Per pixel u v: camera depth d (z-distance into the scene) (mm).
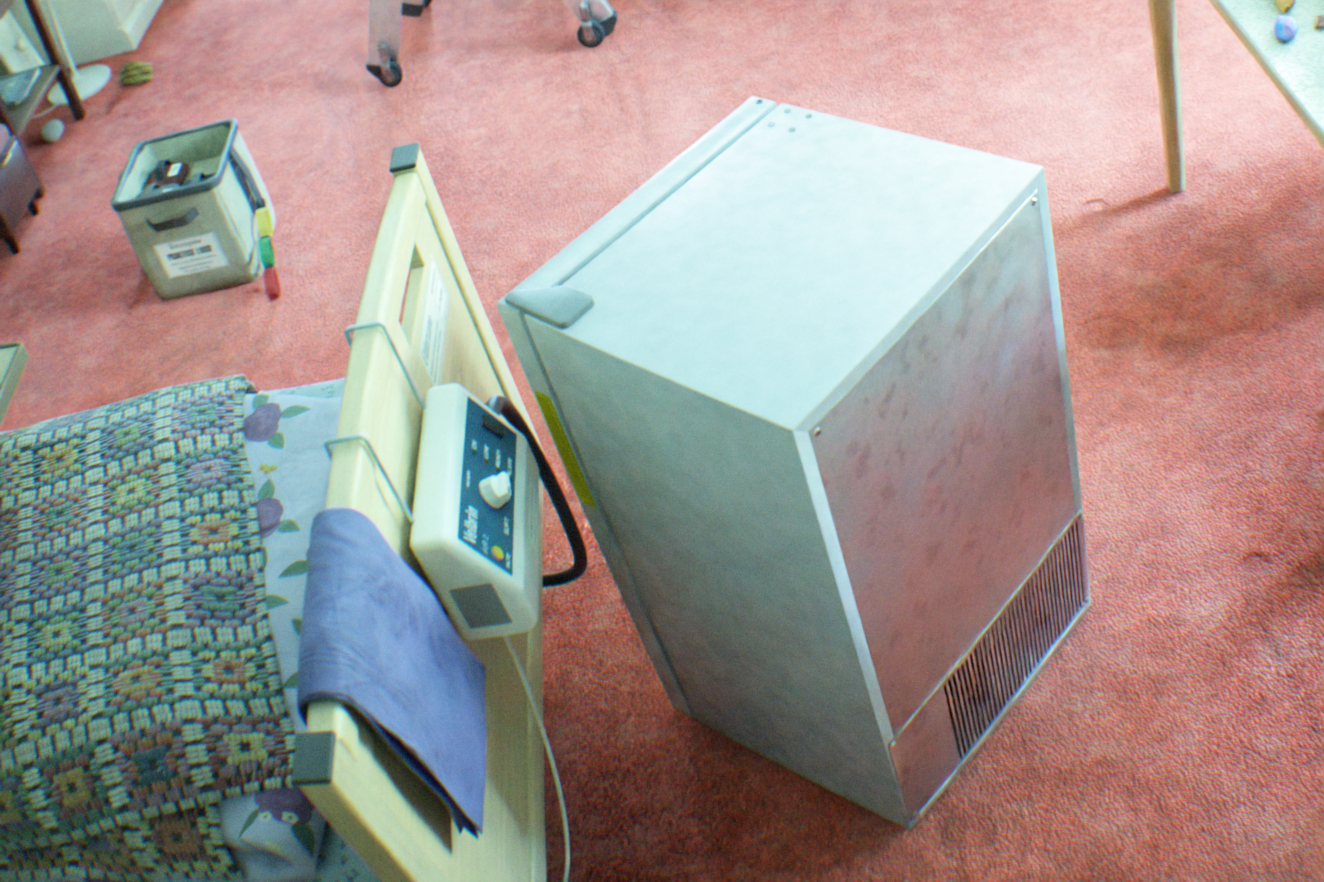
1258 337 2551
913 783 1765
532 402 2837
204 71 4549
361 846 1099
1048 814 1781
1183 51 3460
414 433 1628
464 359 1946
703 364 1536
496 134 3808
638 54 4032
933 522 1666
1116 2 3733
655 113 3737
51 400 3100
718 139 1927
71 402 3082
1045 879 1681
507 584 1481
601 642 2248
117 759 1269
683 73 3888
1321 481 2205
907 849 1780
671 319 1615
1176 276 2760
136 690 1341
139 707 1319
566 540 2478
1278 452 2291
